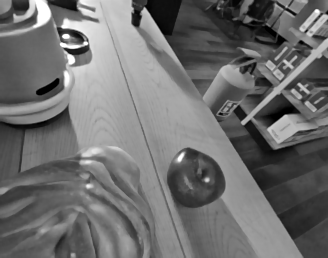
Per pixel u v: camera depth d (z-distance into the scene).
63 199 0.134
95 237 0.137
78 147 0.214
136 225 0.146
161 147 0.247
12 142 0.196
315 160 1.581
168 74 0.365
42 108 0.177
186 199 0.179
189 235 0.187
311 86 1.115
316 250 1.055
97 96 0.273
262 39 3.255
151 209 0.193
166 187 0.213
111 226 0.137
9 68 0.138
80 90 0.271
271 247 0.204
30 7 0.143
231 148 0.284
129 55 0.369
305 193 1.308
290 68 1.207
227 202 0.223
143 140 0.246
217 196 0.187
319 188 1.380
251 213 0.223
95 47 0.352
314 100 1.118
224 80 0.850
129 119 0.262
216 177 0.188
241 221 0.213
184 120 0.294
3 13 0.124
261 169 1.334
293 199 1.243
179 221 0.193
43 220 0.124
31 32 0.135
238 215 0.217
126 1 0.552
